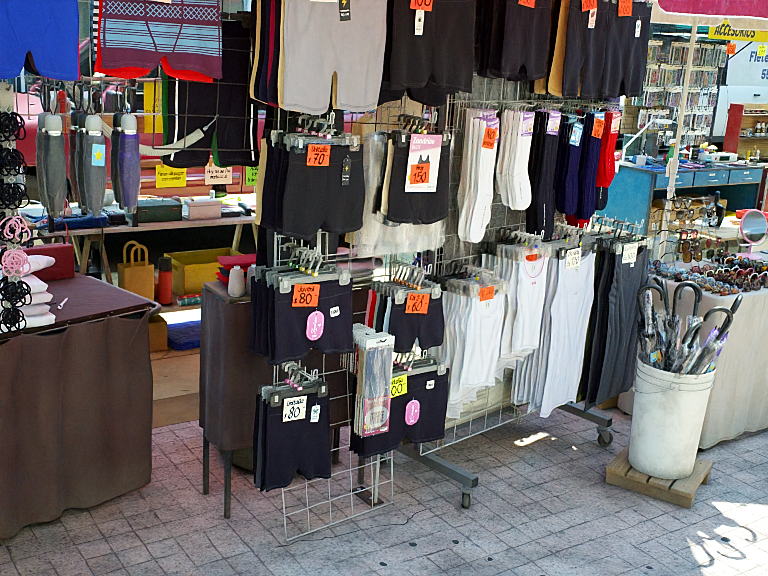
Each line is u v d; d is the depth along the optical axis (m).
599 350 3.996
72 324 3.176
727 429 4.282
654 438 3.767
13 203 2.401
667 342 3.745
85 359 3.229
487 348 3.467
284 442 3.070
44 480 3.237
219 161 2.863
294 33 2.601
